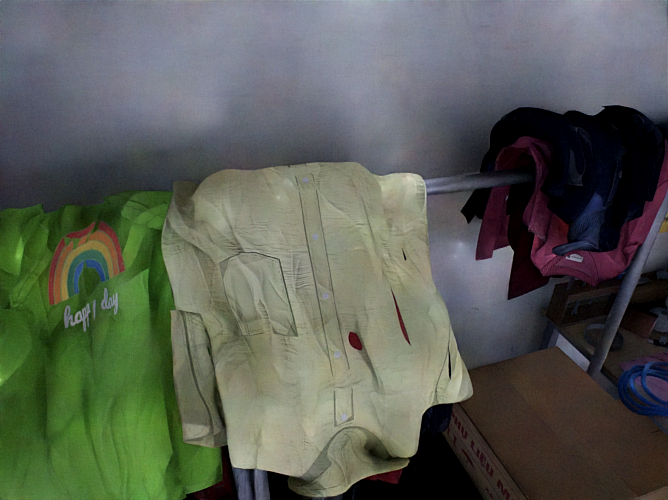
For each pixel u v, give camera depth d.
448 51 1.091
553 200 0.869
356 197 0.804
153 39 0.904
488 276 1.510
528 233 1.018
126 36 0.889
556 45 1.166
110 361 0.686
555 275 1.119
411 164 1.214
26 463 0.624
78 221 0.726
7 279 0.682
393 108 1.121
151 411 0.653
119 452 0.647
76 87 0.907
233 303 0.727
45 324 0.690
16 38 0.843
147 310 0.718
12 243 0.683
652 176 0.883
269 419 0.684
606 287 1.548
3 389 0.647
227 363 0.673
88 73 0.901
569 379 1.158
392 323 0.762
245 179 0.783
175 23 0.902
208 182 0.758
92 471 0.645
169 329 0.720
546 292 1.637
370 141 1.147
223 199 0.749
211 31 0.926
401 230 0.871
